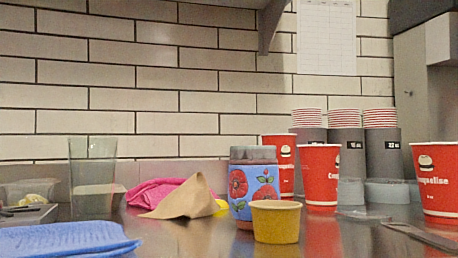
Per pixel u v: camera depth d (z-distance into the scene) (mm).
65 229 484
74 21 1027
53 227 486
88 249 390
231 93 1132
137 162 1021
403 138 1208
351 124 1061
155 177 1031
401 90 1218
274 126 1162
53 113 995
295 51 1198
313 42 1211
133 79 1055
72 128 1005
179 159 1074
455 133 1140
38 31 1002
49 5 1014
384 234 559
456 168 652
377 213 749
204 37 1120
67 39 1019
